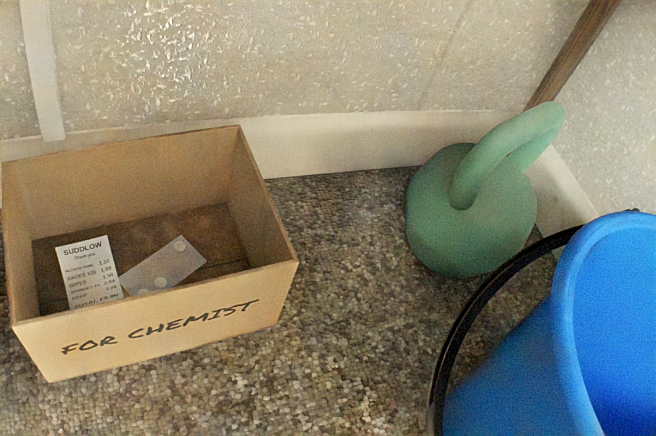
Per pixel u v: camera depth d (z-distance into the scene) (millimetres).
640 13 524
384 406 516
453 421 451
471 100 680
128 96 496
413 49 570
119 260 533
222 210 606
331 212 650
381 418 507
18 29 386
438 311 602
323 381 516
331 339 547
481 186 545
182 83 507
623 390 496
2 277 486
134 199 539
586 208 649
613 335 485
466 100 677
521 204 554
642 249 402
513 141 469
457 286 631
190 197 577
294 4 472
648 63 530
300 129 606
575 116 654
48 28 384
